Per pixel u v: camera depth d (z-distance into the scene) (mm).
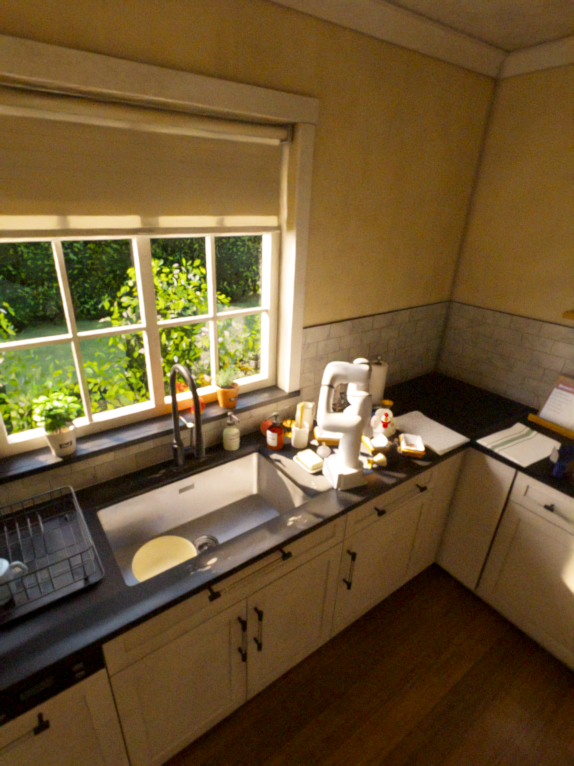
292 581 1454
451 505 2063
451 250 2296
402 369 2434
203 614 1232
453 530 2087
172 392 1491
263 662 1562
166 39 1158
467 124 1997
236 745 1537
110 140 1233
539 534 1725
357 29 1473
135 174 1301
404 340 2338
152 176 1332
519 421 2049
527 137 1951
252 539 1297
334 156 1622
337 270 1854
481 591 2025
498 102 2020
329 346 1995
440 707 1668
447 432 1924
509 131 2008
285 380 1936
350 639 1921
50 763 1099
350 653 1861
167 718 1333
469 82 1902
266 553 1263
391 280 2094
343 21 1430
